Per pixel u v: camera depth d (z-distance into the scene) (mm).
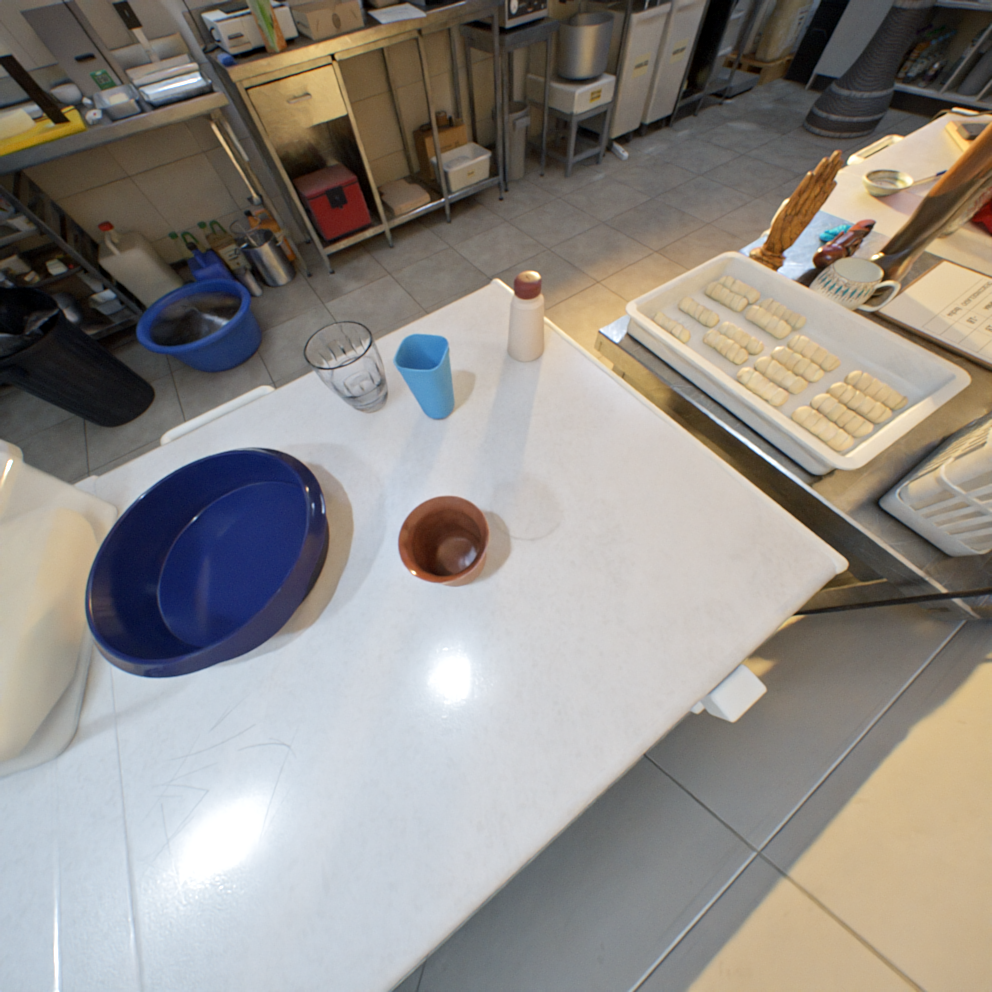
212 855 274
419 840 268
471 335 536
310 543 327
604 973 287
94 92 1586
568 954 325
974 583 343
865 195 725
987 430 329
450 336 539
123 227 1967
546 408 457
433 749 294
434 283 2131
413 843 267
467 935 448
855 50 2711
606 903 347
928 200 443
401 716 307
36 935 260
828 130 2578
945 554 358
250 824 281
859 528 379
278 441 467
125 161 1804
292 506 410
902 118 2651
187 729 316
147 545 375
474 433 447
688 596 335
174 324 1744
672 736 538
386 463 436
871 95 2401
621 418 440
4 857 283
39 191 1694
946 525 340
